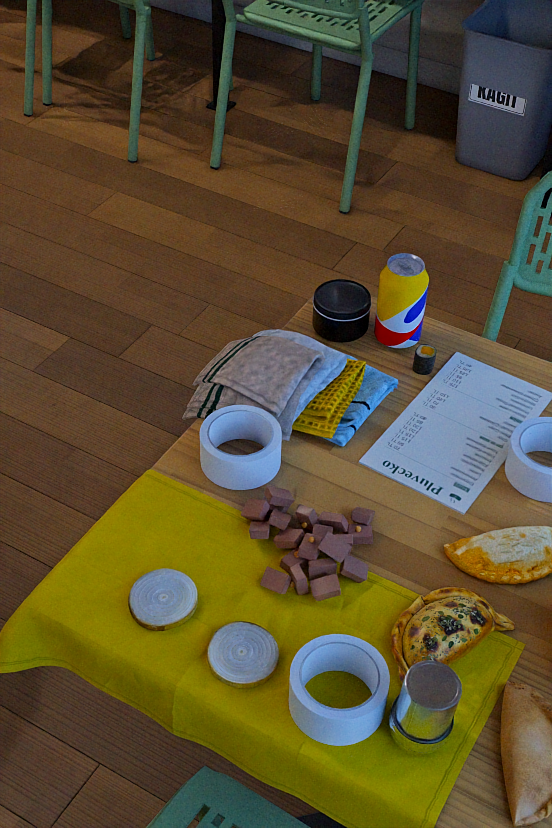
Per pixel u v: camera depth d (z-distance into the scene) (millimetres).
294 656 1208
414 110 3451
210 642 1207
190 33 3935
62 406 2565
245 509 1340
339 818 1152
